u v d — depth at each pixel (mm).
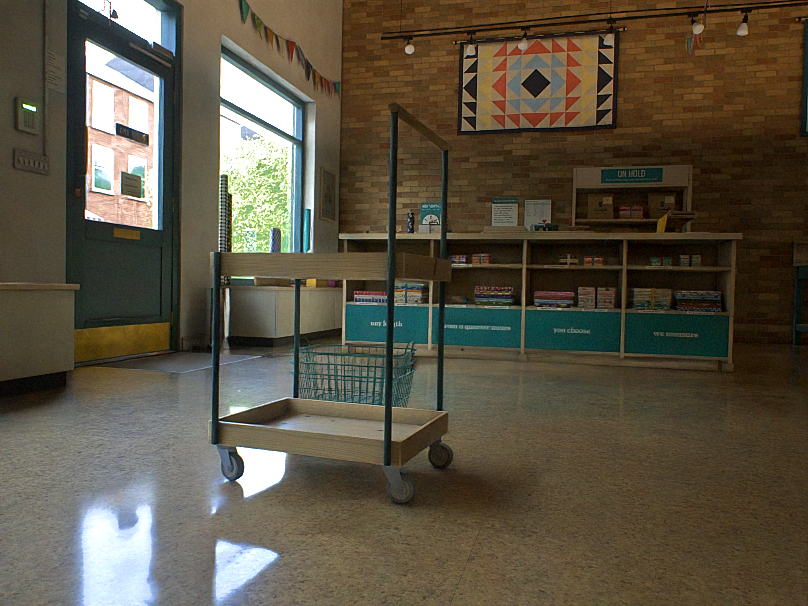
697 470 1878
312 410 2008
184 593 1068
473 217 7629
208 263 5233
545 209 7402
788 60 6738
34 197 3538
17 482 1632
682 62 7002
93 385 3171
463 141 7639
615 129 7196
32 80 3503
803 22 6695
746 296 6893
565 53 7288
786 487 1730
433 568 1184
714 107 6931
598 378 3822
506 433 2308
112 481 1657
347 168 8021
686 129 7007
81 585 1088
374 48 7895
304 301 5796
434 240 4765
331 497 1569
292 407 2033
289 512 1459
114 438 2111
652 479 1778
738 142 6878
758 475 1839
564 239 4496
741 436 2341
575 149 7312
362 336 4898
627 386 3523
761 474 1850
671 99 7039
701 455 2053
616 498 1607
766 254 6834
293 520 1410
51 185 3650
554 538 1339
